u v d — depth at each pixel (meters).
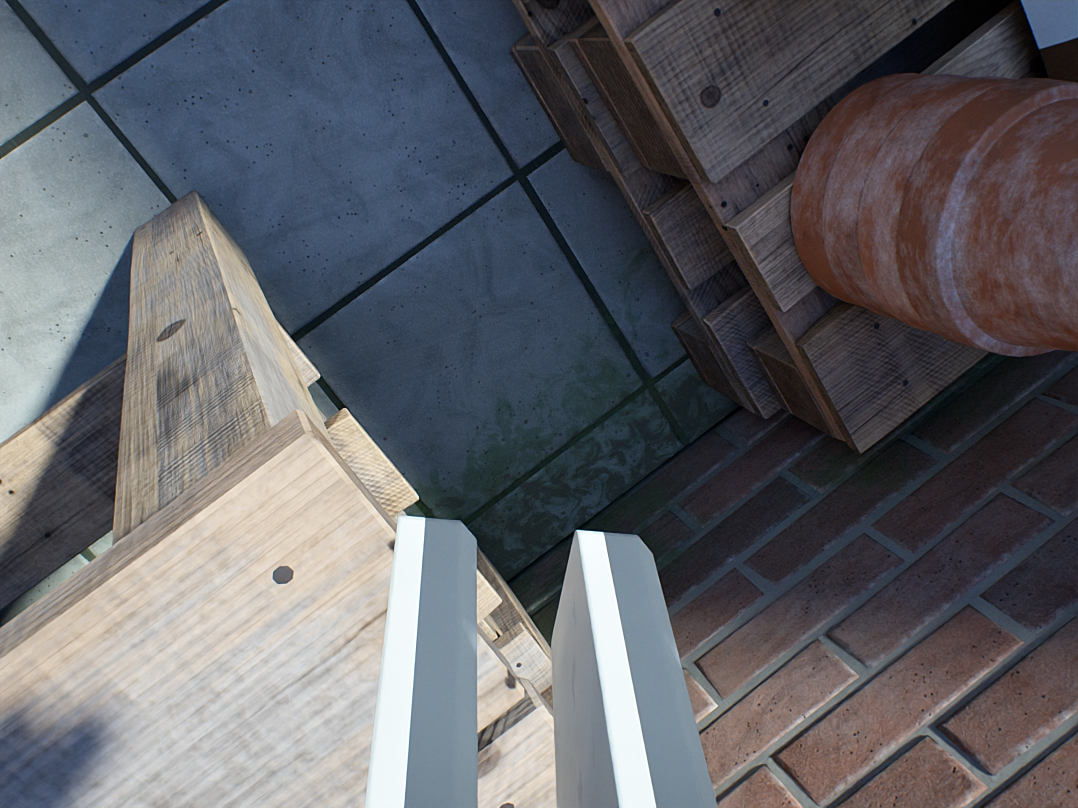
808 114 0.914
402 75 1.052
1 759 0.281
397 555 0.109
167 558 0.278
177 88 0.991
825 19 0.867
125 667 0.284
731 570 1.095
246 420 0.406
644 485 1.295
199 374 0.493
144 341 0.613
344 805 0.322
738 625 1.030
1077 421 0.997
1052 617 0.849
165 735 0.294
